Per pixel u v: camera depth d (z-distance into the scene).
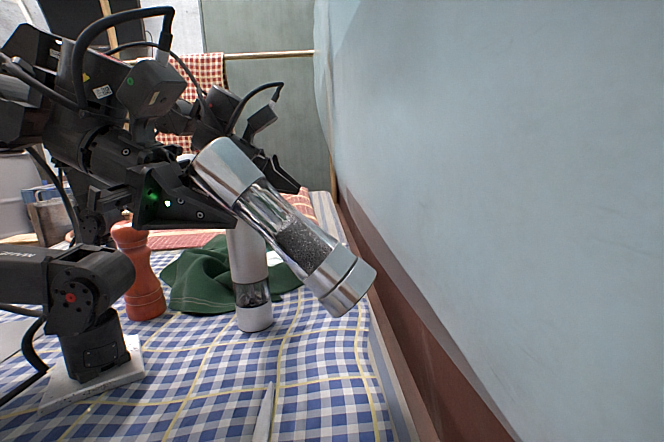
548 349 0.228
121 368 0.405
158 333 0.500
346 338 0.465
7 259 0.362
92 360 0.385
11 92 0.322
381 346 0.458
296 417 0.341
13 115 0.310
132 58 2.402
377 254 0.837
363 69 0.863
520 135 0.245
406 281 0.585
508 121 0.259
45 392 0.377
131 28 2.246
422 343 0.518
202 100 0.578
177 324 0.522
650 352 0.161
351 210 1.325
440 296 0.428
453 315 0.391
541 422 0.239
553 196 0.215
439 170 0.404
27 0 2.298
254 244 0.462
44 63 0.603
